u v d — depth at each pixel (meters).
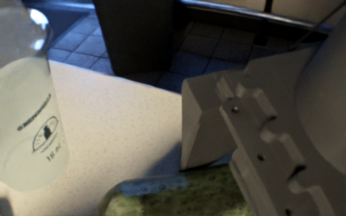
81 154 0.242
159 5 1.183
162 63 1.442
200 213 0.148
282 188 0.087
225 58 1.539
